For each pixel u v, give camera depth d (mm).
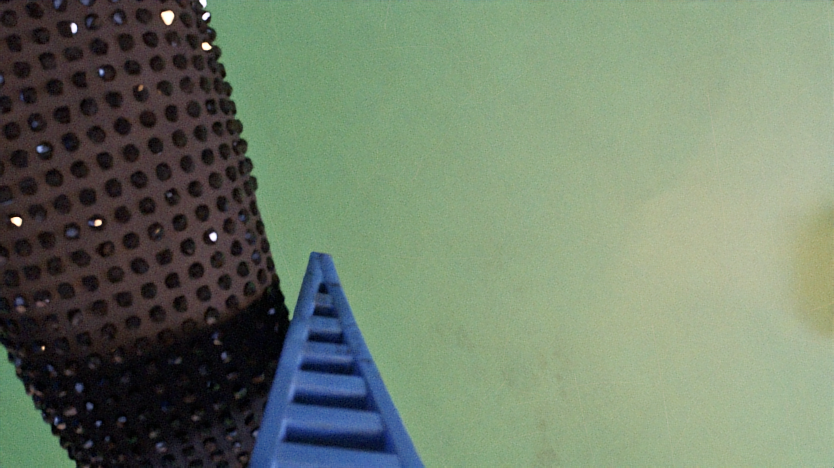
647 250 459
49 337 121
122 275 119
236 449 139
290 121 447
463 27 446
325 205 451
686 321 463
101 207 117
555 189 455
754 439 470
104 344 122
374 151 450
